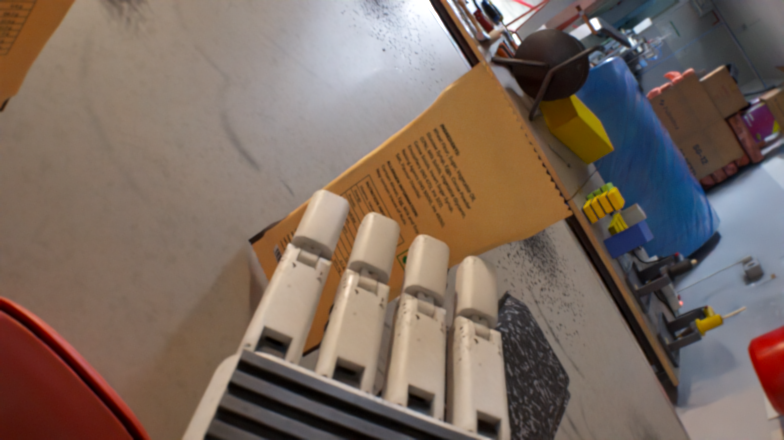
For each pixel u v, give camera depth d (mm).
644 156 3141
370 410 116
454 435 120
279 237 301
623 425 628
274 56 454
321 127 455
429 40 769
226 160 352
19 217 231
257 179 366
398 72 631
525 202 239
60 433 148
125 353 240
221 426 95
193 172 326
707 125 4444
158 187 301
